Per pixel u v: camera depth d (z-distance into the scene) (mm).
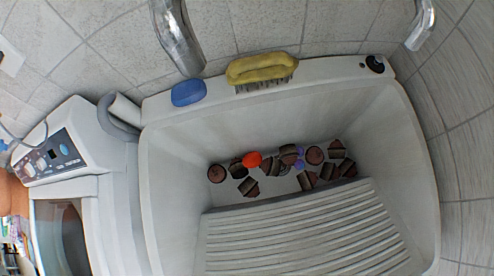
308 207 408
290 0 197
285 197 484
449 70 163
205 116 311
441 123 217
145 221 267
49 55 140
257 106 312
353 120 445
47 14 82
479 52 77
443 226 202
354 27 247
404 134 288
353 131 491
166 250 272
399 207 311
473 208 123
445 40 146
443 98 198
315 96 308
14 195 240
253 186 499
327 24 244
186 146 417
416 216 251
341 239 315
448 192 201
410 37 83
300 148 542
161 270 238
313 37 274
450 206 190
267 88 308
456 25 104
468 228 124
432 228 198
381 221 312
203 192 507
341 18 229
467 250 108
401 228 282
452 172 193
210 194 553
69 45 151
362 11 209
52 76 178
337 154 501
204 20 212
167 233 294
